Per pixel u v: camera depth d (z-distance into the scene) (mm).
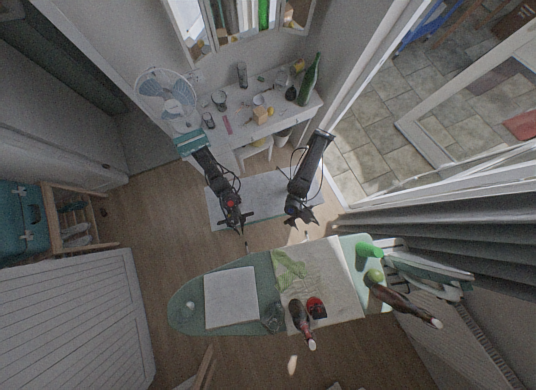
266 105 1171
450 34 2293
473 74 1357
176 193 1782
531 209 504
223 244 1663
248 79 1220
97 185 1666
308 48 1177
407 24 744
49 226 1211
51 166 1274
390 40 810
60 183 1461
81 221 1549
